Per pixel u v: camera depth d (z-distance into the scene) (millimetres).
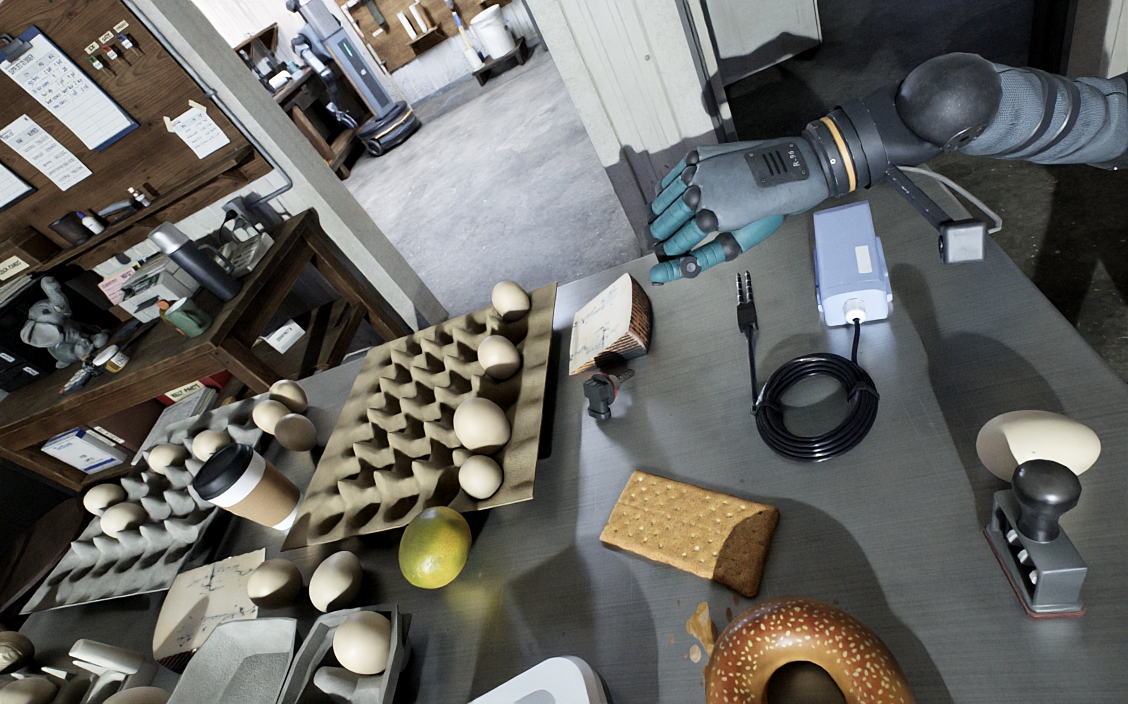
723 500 404
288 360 2082
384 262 2256
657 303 596
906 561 330
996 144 398
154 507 737
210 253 2255
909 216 517
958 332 415
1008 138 397
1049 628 283
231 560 605
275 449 753
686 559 387
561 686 330
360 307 2191
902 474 364
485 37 5170
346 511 558
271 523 603
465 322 705
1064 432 303
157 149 1904
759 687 298
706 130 1773
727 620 352
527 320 643
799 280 525
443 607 457
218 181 1978
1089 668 268
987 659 285
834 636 291
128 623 637
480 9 5436
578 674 331
